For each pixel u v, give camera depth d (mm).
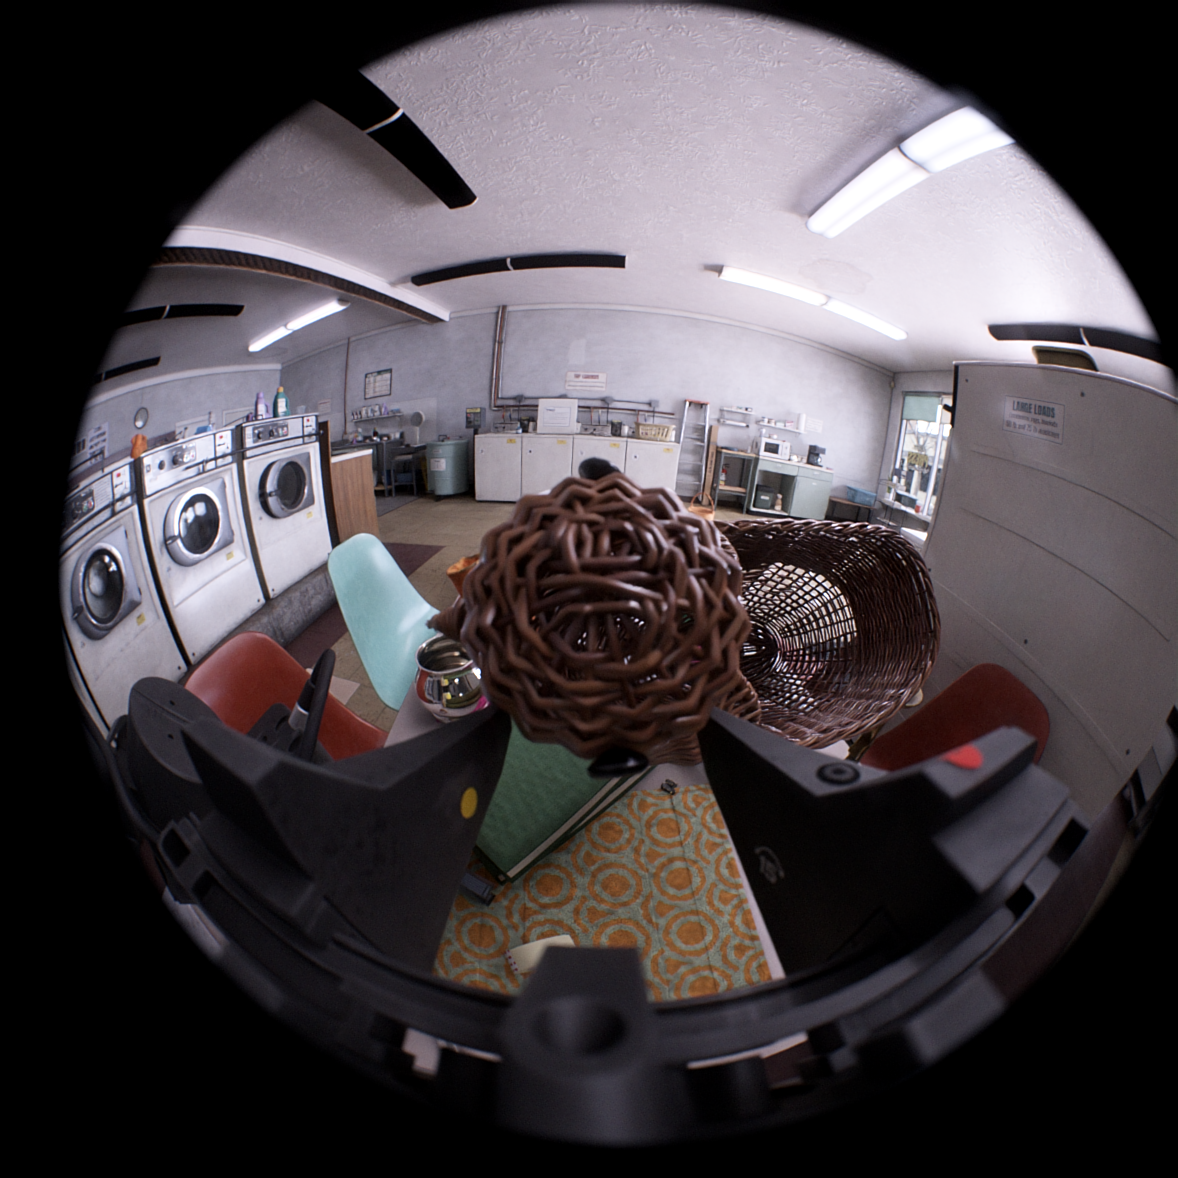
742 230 1794
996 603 518
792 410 4752
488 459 4177
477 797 67
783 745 63
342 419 4466
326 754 114
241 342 1875
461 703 364
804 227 1504
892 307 2234
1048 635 349
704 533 78
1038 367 288
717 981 139
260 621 1119
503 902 198
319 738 445
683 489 5285
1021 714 342
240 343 1881
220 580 881
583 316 4154
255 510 1120
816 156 692
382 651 793
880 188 679
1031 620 404
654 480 4361
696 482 5124
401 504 4198
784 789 51
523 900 205
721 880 238
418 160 635
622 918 201
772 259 2172
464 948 145
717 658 66
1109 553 188
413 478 4516
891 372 4333
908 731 587
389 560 890
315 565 1702
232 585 973
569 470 4283
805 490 4804
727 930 187
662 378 4584
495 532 75
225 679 266
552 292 3614
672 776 362
